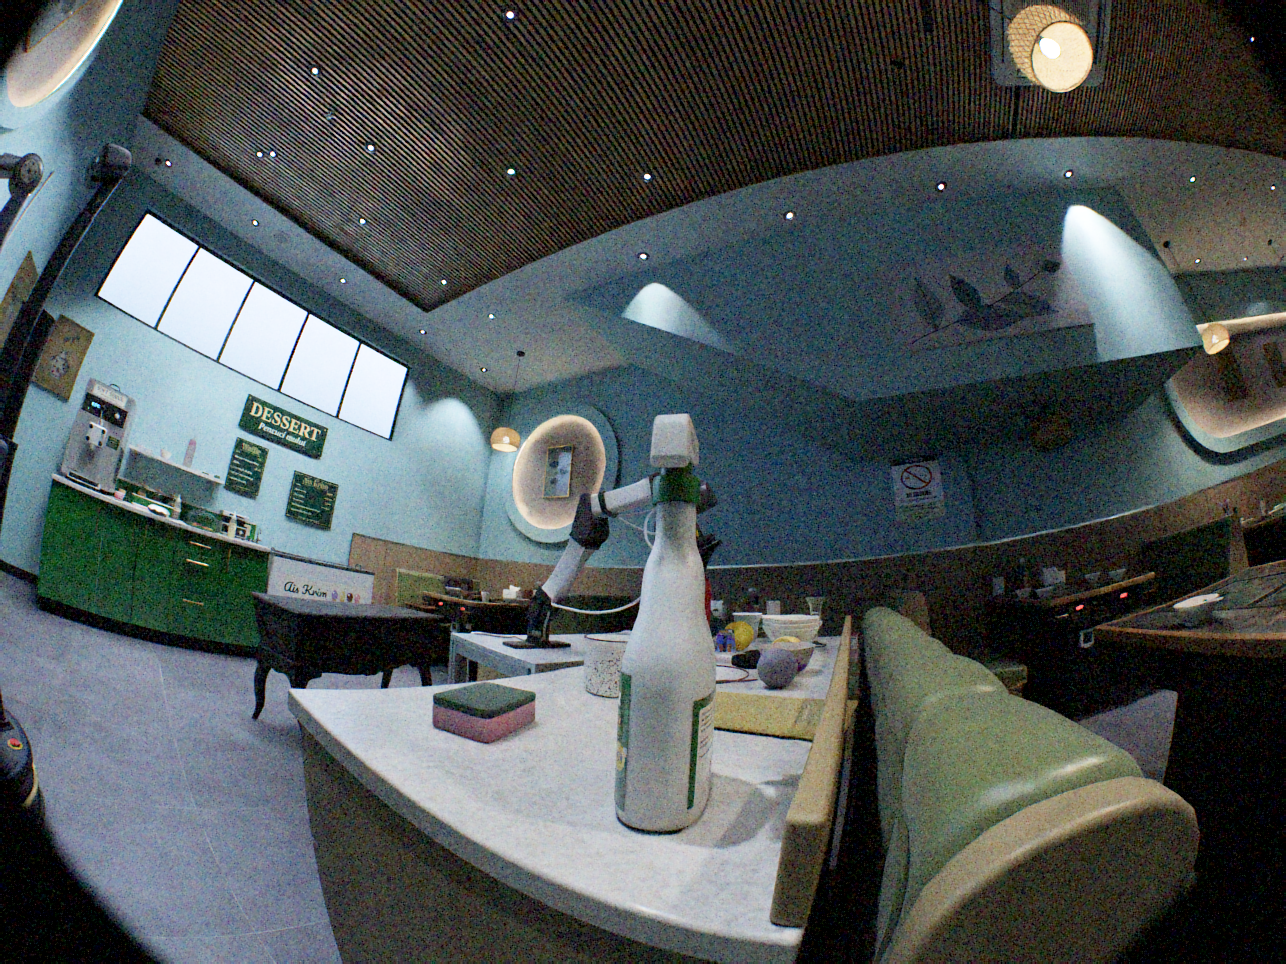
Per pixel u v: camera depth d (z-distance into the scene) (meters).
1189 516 1.524
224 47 1.144
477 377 5.370
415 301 3.950
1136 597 1.144
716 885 0.117
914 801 0.106
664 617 0.229
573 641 1.249
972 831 0.063
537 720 0.364
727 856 0.142
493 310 4.011
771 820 0.175
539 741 0.306
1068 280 1.717
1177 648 0.299
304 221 2.761
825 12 1.423
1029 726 0.096
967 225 2.210
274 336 3.108
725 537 3.665
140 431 1.839
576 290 3.721
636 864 0.137
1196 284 1.763
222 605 1.902
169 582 1.578
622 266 3.410
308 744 0.243
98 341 1.478
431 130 2.191
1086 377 1.697
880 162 2.194
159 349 2.016
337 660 1.542
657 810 0.172
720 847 0.151
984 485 2.784
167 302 2.086
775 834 0.158
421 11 1.428
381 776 0.185
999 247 2.052
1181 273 1.877
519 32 1.646
